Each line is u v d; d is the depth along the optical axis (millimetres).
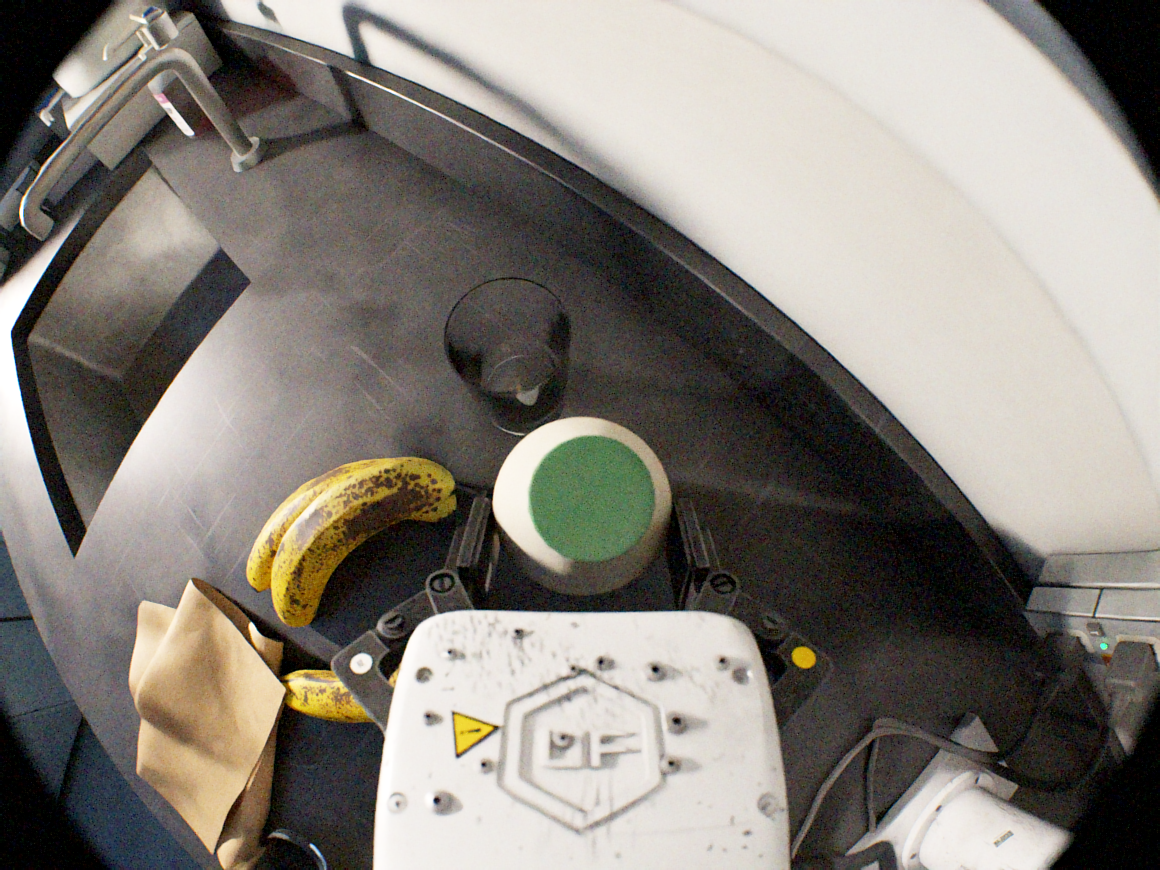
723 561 302
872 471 275
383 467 239
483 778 81
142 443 299
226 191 352
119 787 877
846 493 314
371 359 320
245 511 294
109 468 422
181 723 226
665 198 244
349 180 353
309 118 372
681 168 215
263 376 315
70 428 380
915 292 169
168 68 204
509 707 97
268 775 238
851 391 245
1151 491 101
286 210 346
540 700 98
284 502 270
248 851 215
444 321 328
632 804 77
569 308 333
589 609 293
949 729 276
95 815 804
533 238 344
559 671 105
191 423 305
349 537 234
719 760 84
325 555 233
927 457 239
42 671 742
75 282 400
